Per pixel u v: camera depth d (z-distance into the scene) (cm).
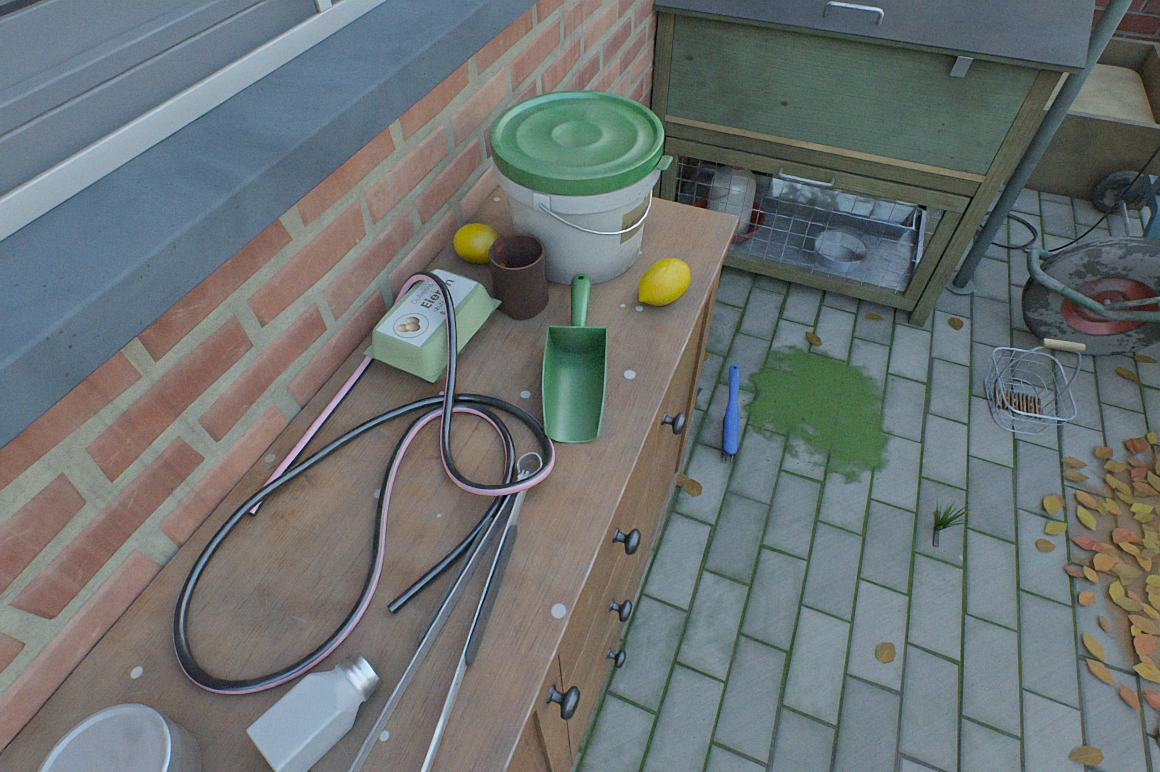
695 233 99.7
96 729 50.0
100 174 56.1
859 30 145.3
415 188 87.7
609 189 78.1
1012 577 146.1
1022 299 185.9
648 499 107.0
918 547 151.3
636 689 131.1
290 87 67.5
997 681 131.8
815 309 203.8
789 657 135.7
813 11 149.2
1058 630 138.5
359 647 59.4
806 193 229.4
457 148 94.5
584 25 124.5
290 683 57.4
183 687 57.3
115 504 58.1
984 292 208.8
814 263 197.8
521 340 84.9
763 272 206.1
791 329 198.0
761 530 154.1
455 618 61.1
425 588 63.1
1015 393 179.4
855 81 155.7
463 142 95.6
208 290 60.8
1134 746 124.2
